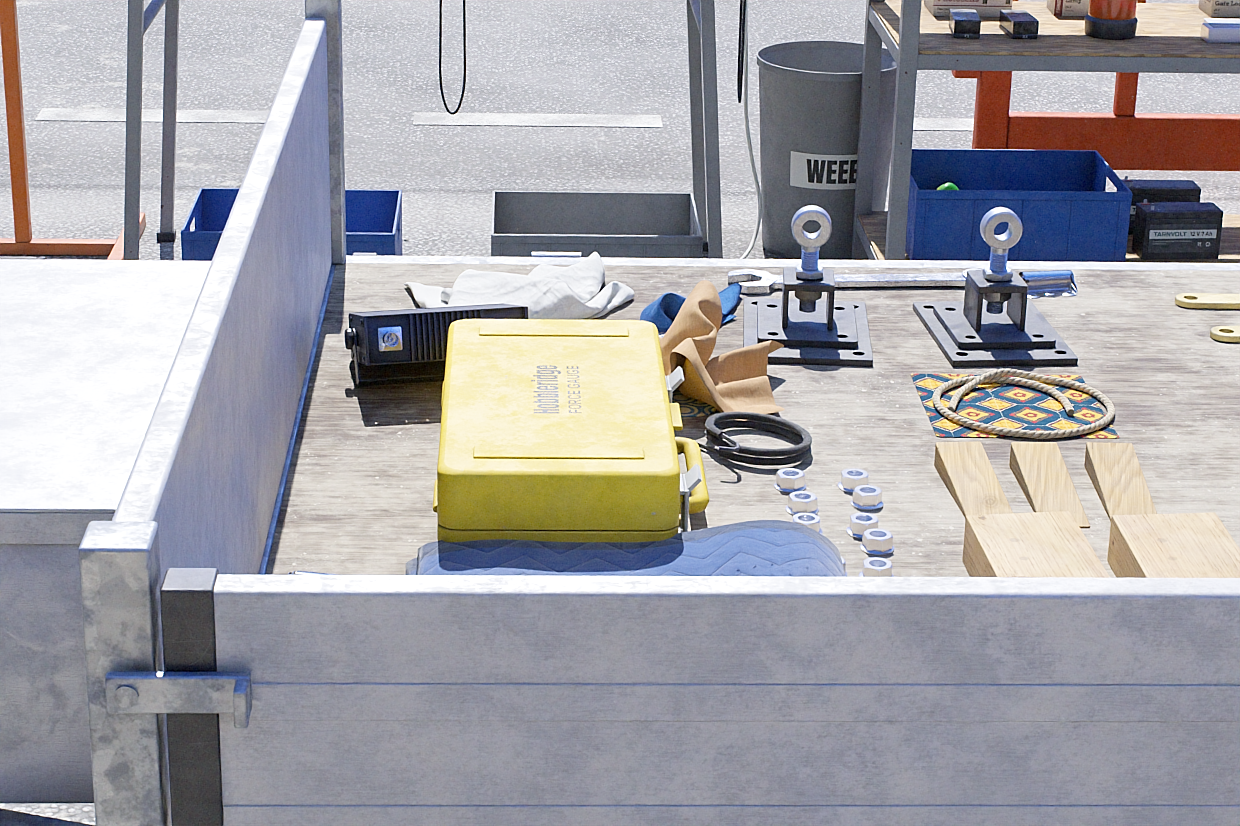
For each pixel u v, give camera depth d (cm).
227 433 187.7
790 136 490.0
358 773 142.9
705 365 254.4
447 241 507.6
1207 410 254.6
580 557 203.8
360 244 461.3
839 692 141.9
